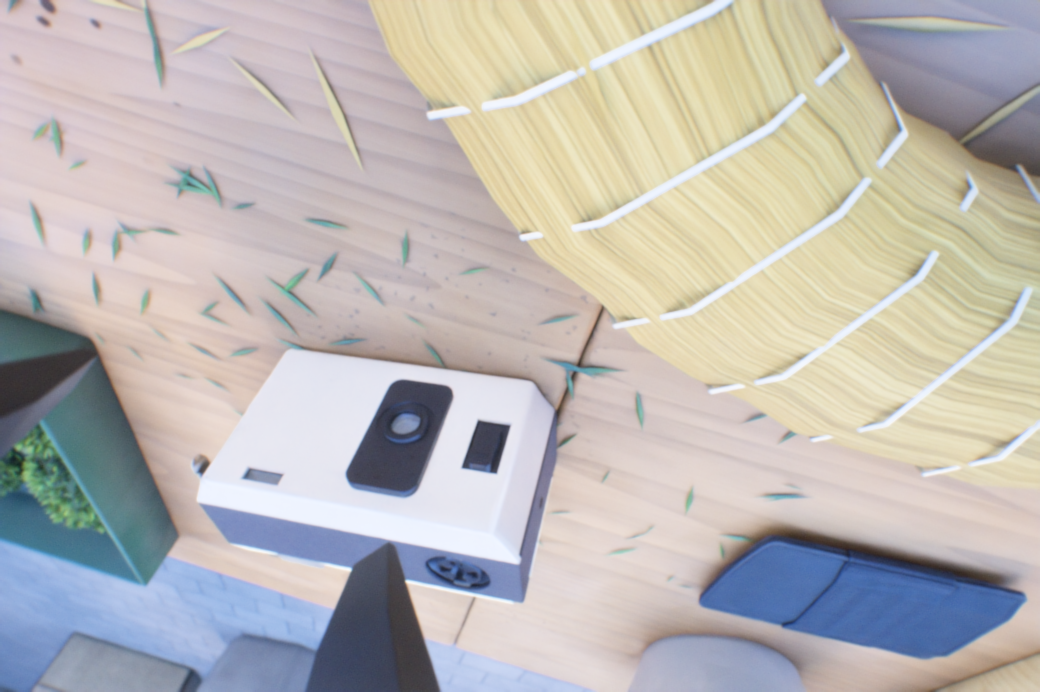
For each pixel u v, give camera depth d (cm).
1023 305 10.0
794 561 23.9
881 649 27.8
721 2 7.8
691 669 30.5
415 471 18.1
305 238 18.7
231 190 17.9
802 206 9.4
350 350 22.0
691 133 8.9
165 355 24.7
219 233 19.3
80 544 36.8
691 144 9.0
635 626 33.5
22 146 18.4
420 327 20.4
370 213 17.5
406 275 18.9
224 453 19.2
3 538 36.1
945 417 11.6
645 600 31.0
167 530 36.6
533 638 37.9
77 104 16.9
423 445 18.8
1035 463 12.0
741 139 8.9
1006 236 10.0
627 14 8.0
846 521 22.9
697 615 31.0
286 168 17.0
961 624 24.3
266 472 18.9
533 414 20.3
